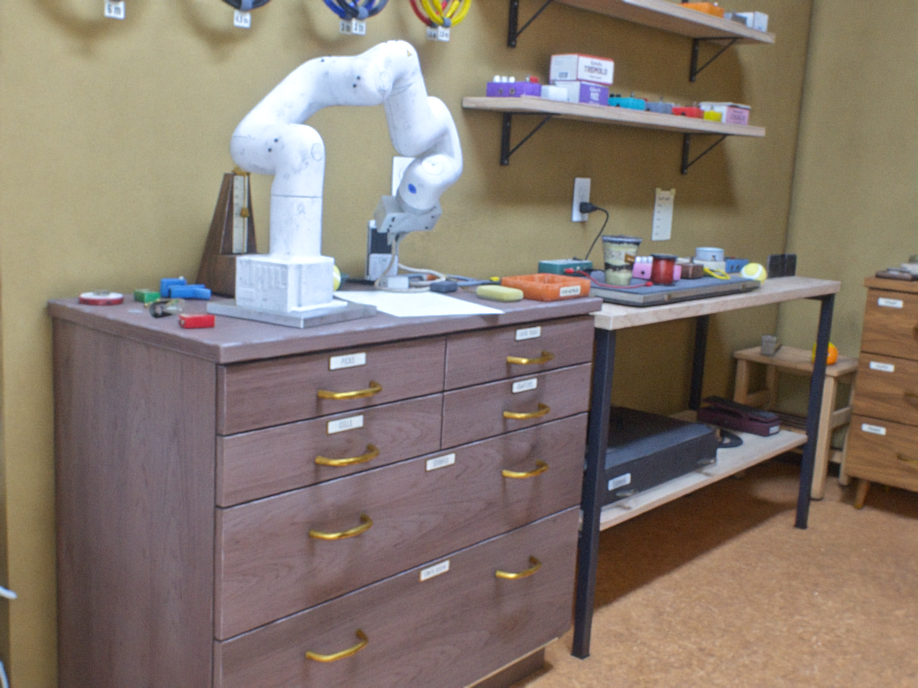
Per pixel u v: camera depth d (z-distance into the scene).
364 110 2.153
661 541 3.056
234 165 1.831
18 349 1.663
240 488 1.460
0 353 1.651
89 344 1.625
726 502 3.451
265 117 1.679
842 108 3.708
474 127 2.427
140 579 1.597
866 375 3.331
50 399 1.719
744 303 2.620
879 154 3.641
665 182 3.139
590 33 2.721
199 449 1.460
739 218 3.560
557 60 2.529
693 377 3.422
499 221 2.555
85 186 1.707
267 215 2.003
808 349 3.880
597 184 2.859
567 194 2.758
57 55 1.635
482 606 1.956
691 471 2.693
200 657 1.512
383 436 1.670
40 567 1.754
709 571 2.848
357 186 2.172
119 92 1.726
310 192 1.602
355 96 1.709
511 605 2.031
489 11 2.402
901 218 3.614
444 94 2.331
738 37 3.033
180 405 1.479
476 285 2.183
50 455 1.736
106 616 1.677
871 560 2.999
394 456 1.698
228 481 1.442
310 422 1.542
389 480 1.698
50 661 1.798
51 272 1.685
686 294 2.402
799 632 2.499
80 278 1.726
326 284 1.631
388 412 1.670
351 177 2.155
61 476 1.726
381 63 1.705
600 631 2.444
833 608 2.650
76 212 1.702
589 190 2.825
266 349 1.445
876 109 3.632
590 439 2.224
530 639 2.104
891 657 2.395
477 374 1.832
